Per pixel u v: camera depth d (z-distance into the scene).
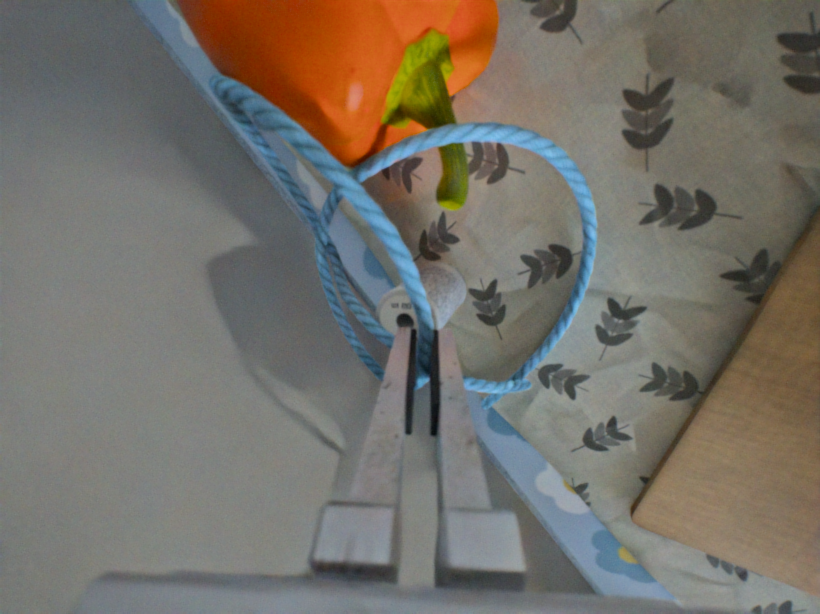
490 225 0.147
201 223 0.192
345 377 0.210
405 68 0.093
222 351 0.163
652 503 0.161
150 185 0.181
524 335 0.159
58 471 0.105
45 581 0.092
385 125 0.107
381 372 0.150
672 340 0.139
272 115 0.079
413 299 0.096
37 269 0.127
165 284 0.159
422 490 0.207
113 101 0.192
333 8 0.074
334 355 0.213
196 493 0.127
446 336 0.114
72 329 0.125
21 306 0.118
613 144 0.123
